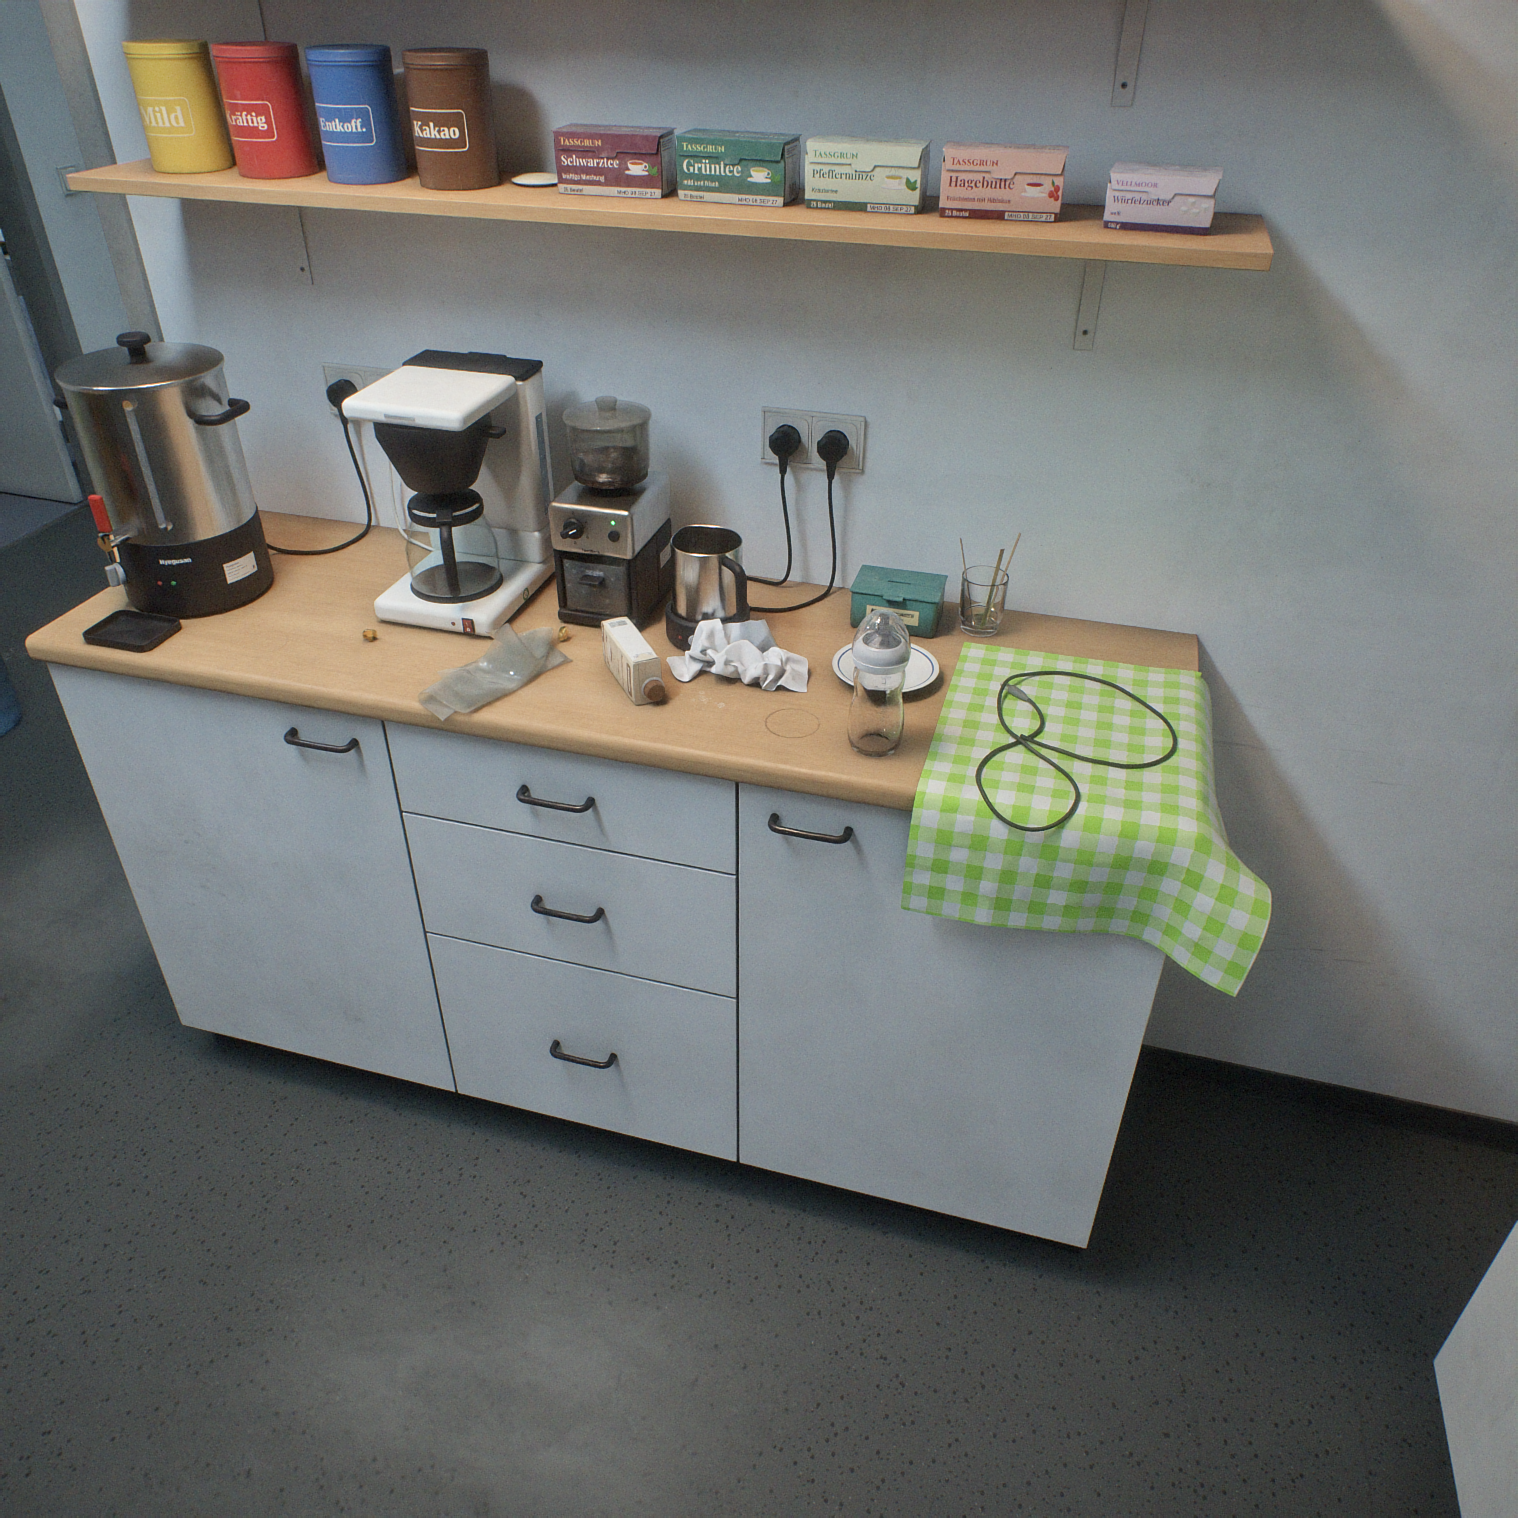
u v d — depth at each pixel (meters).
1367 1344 1.804
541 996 1.851
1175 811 1.384
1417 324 1.456
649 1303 1.850
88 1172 2.038
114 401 1.580
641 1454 1.667
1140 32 1.371
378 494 2.012
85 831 2.805
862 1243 1.937
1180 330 1.533
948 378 1.647
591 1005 1.830
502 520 1.802
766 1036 1.758
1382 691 1.716
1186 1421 1.709
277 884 1.882
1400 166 1.375
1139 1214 1.984
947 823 1.419
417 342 1.840
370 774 1.691
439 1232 1.948
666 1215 1.977
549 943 1.780
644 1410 1.716
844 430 1.716
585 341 1.763
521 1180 2.030
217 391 1.663
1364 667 1.704
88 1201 1.992
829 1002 1.684
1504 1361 1.466
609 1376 1.756
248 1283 1.873
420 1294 1.860
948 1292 1.868
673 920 1.681
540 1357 1.779
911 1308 1.846
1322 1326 1.827
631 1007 1.807
